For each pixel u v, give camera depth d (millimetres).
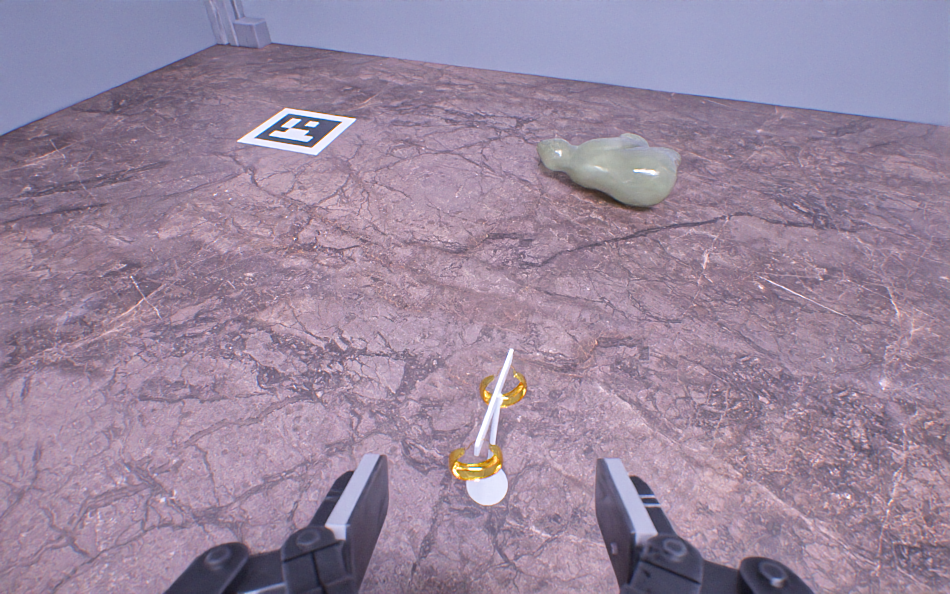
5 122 490
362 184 443
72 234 371
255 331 303
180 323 306
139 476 231
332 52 734
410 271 353
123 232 375
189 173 446
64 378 271
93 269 341
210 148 485
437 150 501
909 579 210
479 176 463
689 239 397
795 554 216
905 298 351
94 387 268
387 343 300
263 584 99
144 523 215
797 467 248
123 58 600
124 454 239
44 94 520
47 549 206
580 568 208
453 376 283
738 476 243
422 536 215
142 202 407
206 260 353
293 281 340
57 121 518
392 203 421
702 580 99
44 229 374
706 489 237
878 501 236
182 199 413
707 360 300
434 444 249
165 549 207
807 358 304
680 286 352
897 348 313
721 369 295
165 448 242
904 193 470
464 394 274
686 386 284
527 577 205
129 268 344
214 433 249
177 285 332
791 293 351
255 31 716
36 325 300
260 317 312
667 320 325
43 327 299
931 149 550
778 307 339
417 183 449
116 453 239
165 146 485
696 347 307
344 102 588
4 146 472
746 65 614
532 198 436
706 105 627
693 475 242
